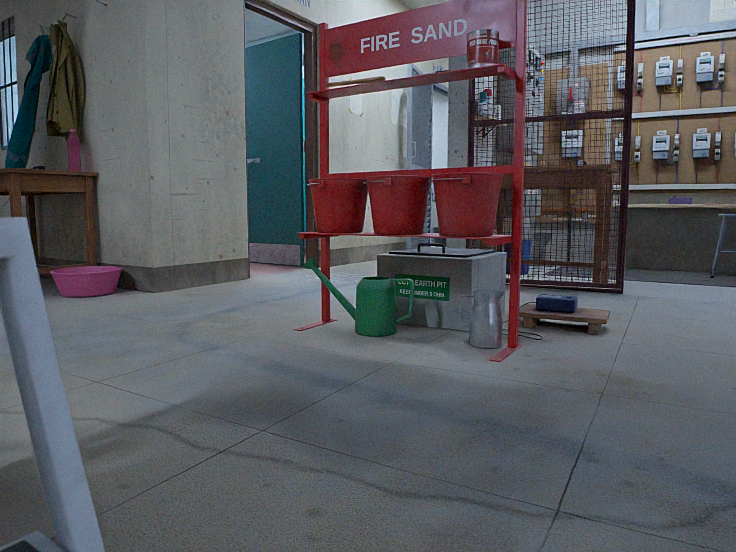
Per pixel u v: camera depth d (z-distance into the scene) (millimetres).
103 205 3340
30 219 3750
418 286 2220
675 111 4190
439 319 2183
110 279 3037
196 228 3371
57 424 375
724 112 4022
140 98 3025
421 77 1818
